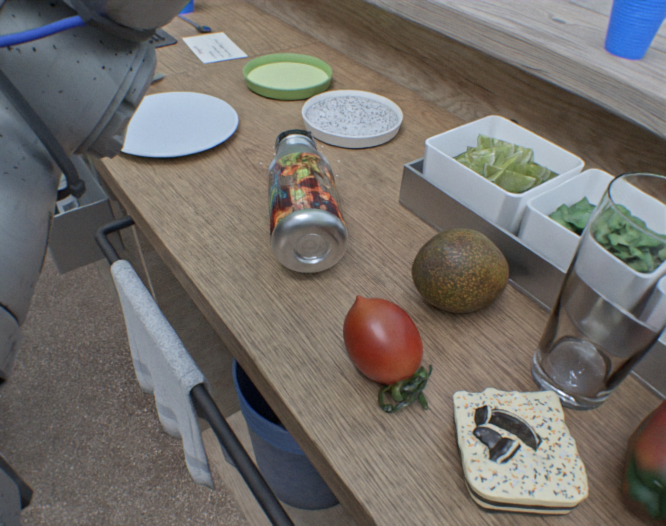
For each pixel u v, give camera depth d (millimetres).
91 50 194
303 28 959
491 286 417
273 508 398
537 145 542
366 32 826
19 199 175
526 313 465
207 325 1019
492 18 575
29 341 1531
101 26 172
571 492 303
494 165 508
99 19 169
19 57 181
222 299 461
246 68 786
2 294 164
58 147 197
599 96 502
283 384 399
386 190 597
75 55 190
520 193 503
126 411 1380
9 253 168
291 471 972
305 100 754
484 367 419
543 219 439
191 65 828
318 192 463
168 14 190
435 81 749
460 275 408
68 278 1728
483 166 488
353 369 412
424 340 437
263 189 587
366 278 488
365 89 790
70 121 201
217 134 655
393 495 341
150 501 1211
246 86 779
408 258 512
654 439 312
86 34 192
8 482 164
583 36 554
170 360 493
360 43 848
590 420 388
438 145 539
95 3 168
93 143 218
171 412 639
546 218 436
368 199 582
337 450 362
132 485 1236
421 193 541
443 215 527
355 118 668
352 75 826
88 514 1177
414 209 561
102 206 794
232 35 933
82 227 795
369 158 646
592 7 649
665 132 463
